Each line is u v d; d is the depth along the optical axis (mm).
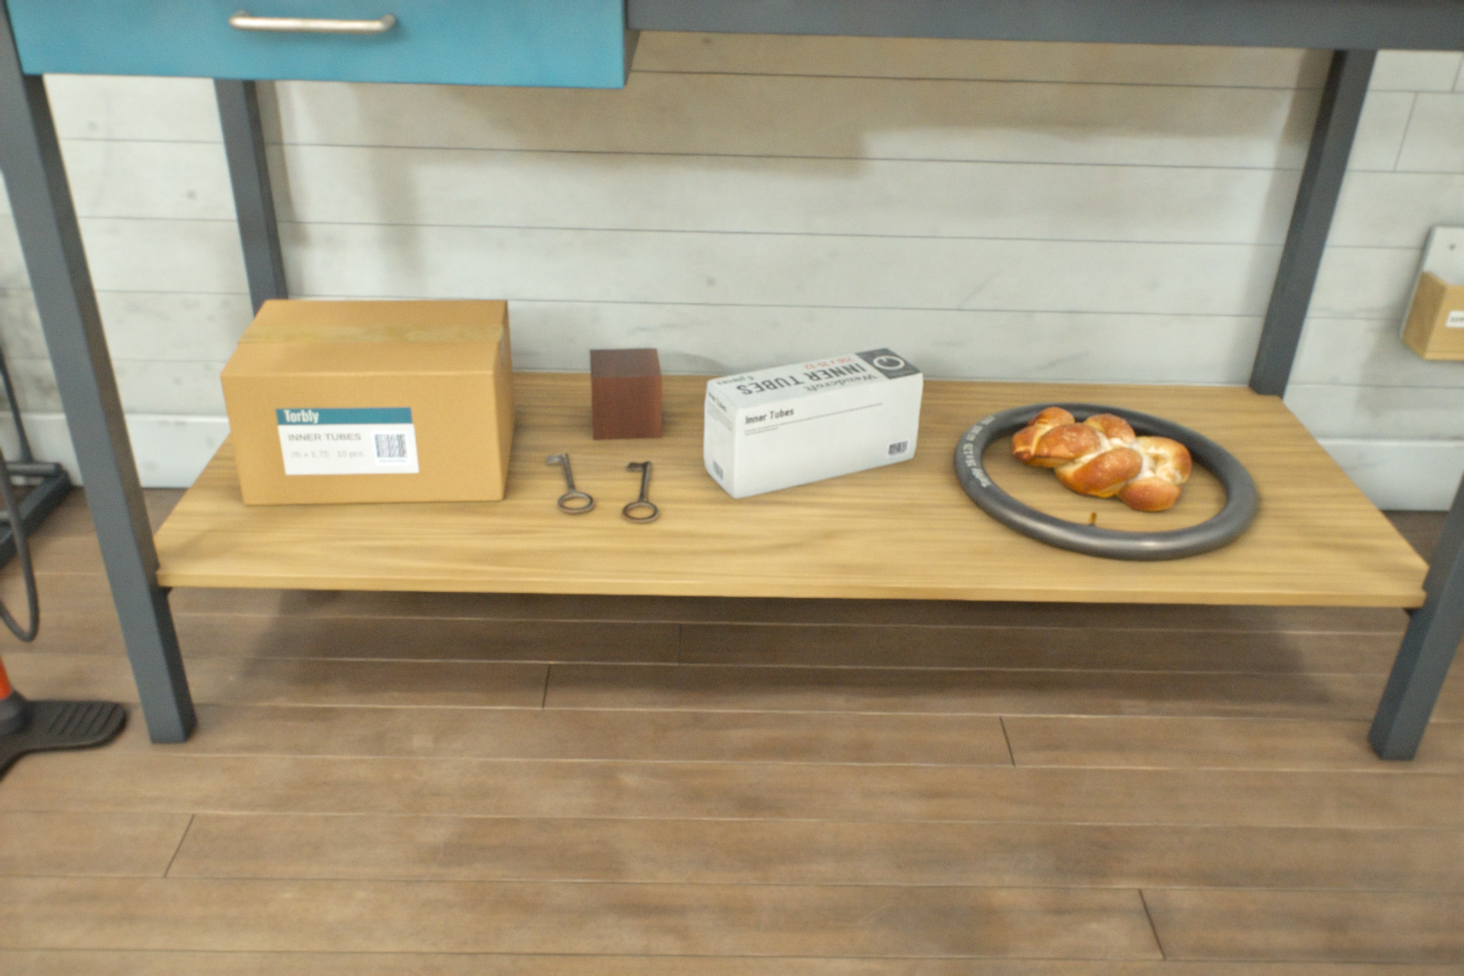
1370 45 1081
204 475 1536
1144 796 1412
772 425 1494
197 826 1333
